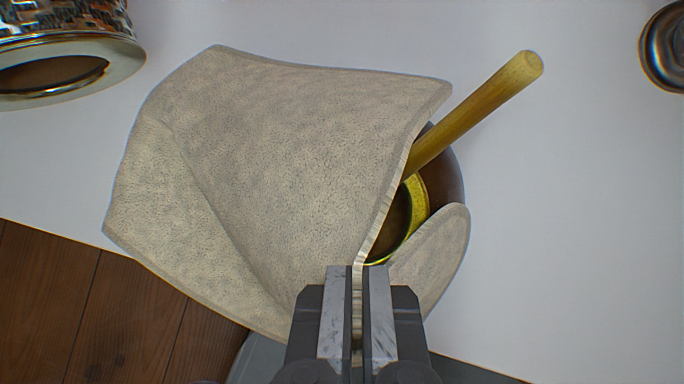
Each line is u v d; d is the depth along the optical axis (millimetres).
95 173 247
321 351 96
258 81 217
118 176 240
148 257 247
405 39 244
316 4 242
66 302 966
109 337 973
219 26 242
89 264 960
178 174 242
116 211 240
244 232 183
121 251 250
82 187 247
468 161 249
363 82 194
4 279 960
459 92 247
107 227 241
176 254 247
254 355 674
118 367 978
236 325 975
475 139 249
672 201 253
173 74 230
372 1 242
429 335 256
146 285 966
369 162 148
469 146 249
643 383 260
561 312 257
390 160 141
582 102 248
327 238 149
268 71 224
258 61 231
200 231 246
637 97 248
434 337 256
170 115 211
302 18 242
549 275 255
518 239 253
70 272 961
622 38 246
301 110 180
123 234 242
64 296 965
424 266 165
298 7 242
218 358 980
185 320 973
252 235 178
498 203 251
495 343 257
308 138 167
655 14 243
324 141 163
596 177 251
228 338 977
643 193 252
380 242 237
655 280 256
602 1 244
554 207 252
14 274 959
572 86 247
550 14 244
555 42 246
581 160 250
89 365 976
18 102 214
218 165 191
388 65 245
